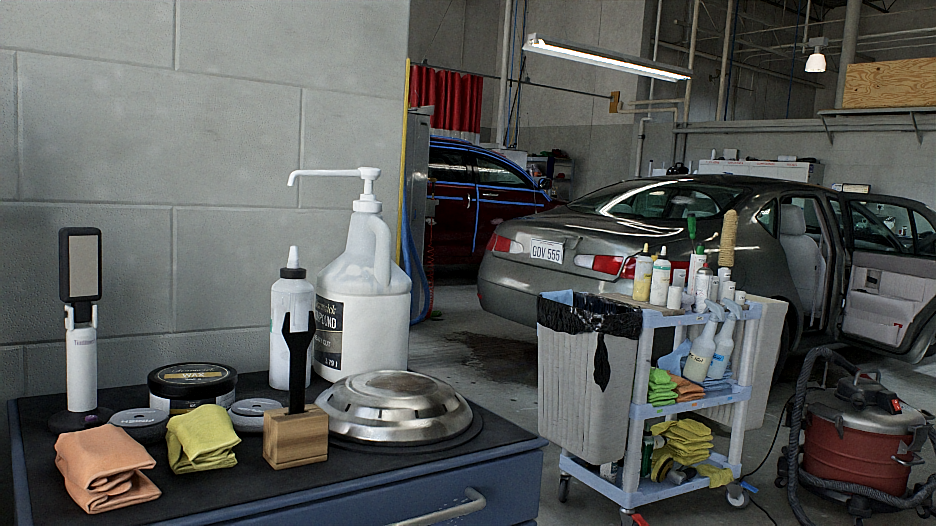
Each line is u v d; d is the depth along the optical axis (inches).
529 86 592.95
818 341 189.18
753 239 163.79
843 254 192.01
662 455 110.42
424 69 416.27
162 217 40.81
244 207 43.64
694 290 104.44
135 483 27.12
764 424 152.63
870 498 107.04
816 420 112.46
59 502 25.98
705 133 449.99
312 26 44.39
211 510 26.52
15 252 36.68
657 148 482.49
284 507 28.25
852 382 111.06
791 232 201.17
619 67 293.62
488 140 639.34
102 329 39.78
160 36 39.27
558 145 565.12
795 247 201.18
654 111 479.52
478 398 158.08
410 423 33.77
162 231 40.93
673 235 155.48
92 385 33.06
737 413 108.85
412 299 220.13
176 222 41.32
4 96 35.36
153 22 38.94
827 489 110.04
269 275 45.20
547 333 100.36
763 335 108.78
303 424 30.48
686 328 119.19
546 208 333.52
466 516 33.62
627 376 93.74
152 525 25.15
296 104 44.56
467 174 307.00
